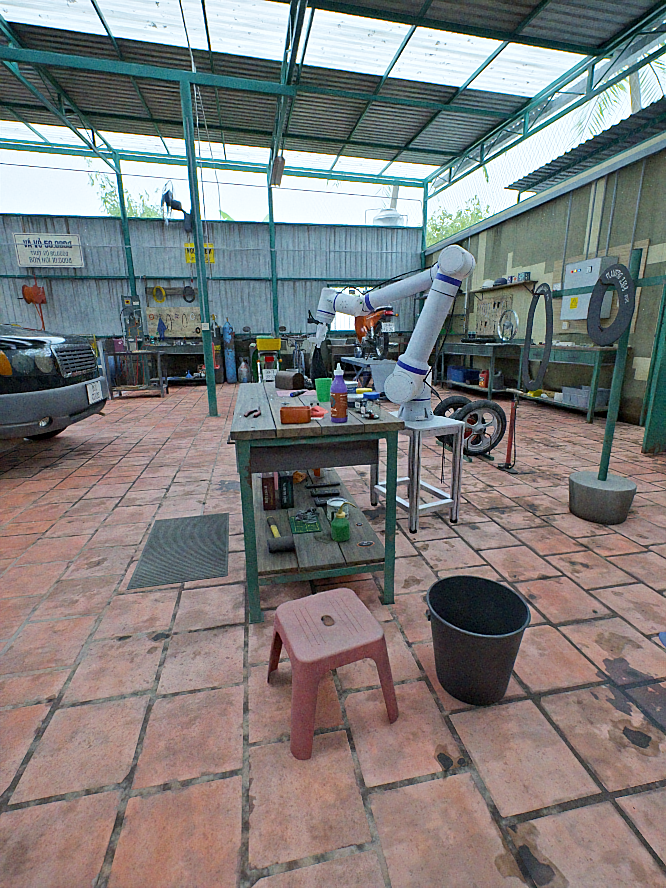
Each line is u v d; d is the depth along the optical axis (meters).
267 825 0.907
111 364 8.366
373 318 6.397
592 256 5.028
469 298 7.669
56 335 3.482
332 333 9.767
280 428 1.371
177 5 4.327
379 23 4.497
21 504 2.681
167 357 9.200
